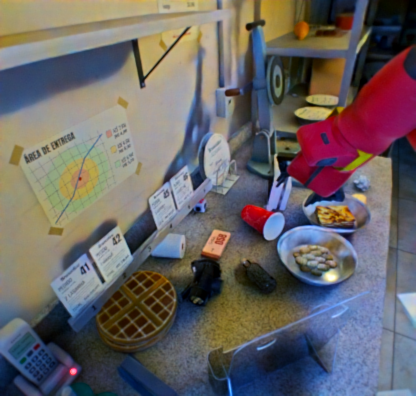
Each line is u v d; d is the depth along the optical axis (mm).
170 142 943
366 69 2335
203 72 1012
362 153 404
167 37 797
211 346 556
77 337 588
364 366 505
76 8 545
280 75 959
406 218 2121
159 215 669
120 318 576
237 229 829
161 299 608
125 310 595
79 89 599
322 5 2382
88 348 567
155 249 723
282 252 708
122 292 628
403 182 2505
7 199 523
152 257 761
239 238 798
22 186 543
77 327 502
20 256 574
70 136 608
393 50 2876
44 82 529
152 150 871
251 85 964
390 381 1251
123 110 723
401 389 1221
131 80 723
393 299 1583
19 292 591
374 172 1027
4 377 506
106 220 771
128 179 808
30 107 519
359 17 936
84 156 653
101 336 568
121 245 576
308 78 2579
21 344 432
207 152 919
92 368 535
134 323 565
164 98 858
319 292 639
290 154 553
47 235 619
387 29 4746
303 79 2408
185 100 958
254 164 1084
